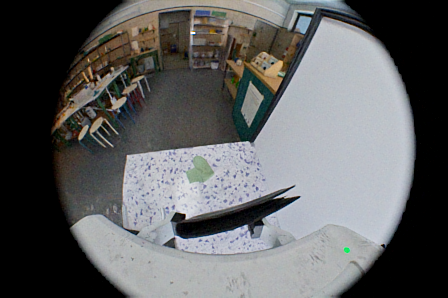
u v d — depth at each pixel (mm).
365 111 86
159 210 316
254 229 71
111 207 600
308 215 241
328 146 191
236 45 2453
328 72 141
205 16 1293
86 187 480
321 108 193
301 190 283
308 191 254
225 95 2056
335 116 160
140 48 1423
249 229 82
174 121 1468
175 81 2121
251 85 940
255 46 3618
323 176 206
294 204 310
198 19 1416
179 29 2887
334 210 157
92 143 775
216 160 508
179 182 416
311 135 240
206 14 1205
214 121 1610
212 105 1807
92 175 629
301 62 202
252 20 1692
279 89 308
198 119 1573
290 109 301
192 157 491
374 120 70
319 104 196
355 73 79
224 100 1951
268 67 742
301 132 274
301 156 283
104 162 822
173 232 61
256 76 799
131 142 1123
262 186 483
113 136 1065
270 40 2543
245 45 2487
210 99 1894
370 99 68
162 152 467
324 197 196
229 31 1999
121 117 1284
